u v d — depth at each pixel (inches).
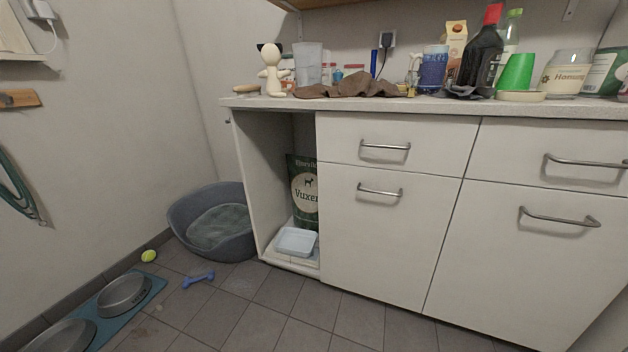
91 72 35.55
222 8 43.08
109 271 41.13
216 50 47.47
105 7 36.23
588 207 18.95
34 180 31.14
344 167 25.86
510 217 21.59
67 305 35.98
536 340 26.56
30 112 30.06
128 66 40.31
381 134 22.65
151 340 32.22
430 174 22.81
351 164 25.37
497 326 27.74
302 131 47.61
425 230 25.58
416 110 19.90
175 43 48.17
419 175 23.06
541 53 29.96
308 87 25.76
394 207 25.75
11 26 27.77
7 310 30.24
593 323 23.85
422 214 24.84
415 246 27.02
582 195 18.74
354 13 35.66
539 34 29.26
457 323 29.91
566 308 23.50
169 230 51.95
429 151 21.67
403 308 35.74
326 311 35.57
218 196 61.36
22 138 29.67
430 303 30.11
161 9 44.56
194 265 44.91
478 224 23.03
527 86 20.83
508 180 20.27
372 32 35.89
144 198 45.87
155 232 49.04
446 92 21.91
